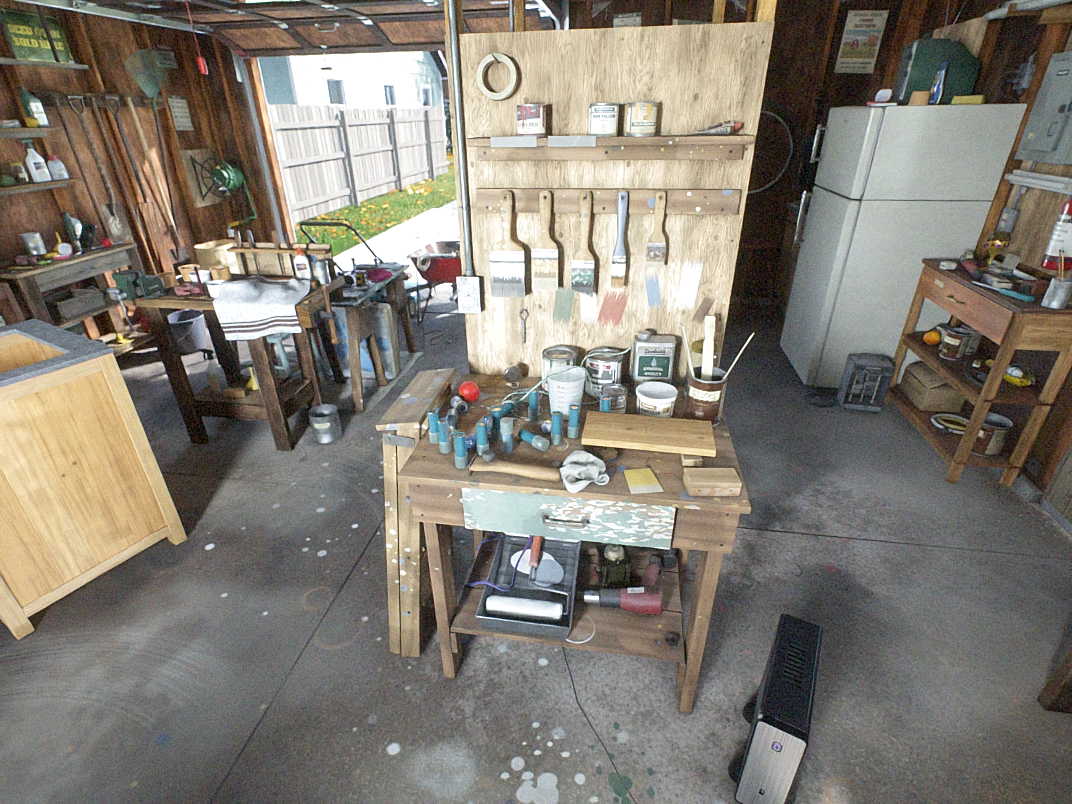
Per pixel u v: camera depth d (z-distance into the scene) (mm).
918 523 2400
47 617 2020
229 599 2082
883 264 3106
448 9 1350
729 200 1447
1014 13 2620
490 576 1768
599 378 1630
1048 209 2529
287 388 3092
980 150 2784
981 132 2749
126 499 2137
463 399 1608
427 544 1510
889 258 3087
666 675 1775
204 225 5335
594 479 1247
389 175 12579
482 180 1547
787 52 4293
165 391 3673
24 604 1928
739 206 1468
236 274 2993
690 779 1499
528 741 1596
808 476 2718
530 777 1509
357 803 1459
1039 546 2264
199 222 5156
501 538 1921
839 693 1711
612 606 1698
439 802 1458
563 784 1493
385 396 3558
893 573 2146
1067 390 2489
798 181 4535
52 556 1967
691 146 1403
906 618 1957
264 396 2842
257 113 5095
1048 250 2369
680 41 1321
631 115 1350
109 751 1589
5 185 3425
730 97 1357
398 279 3713
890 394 3267
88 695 1745
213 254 4793
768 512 2480
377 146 11905
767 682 1359
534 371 1800
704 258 1545
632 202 1489
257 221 5592
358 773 1526
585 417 1560
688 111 1385
